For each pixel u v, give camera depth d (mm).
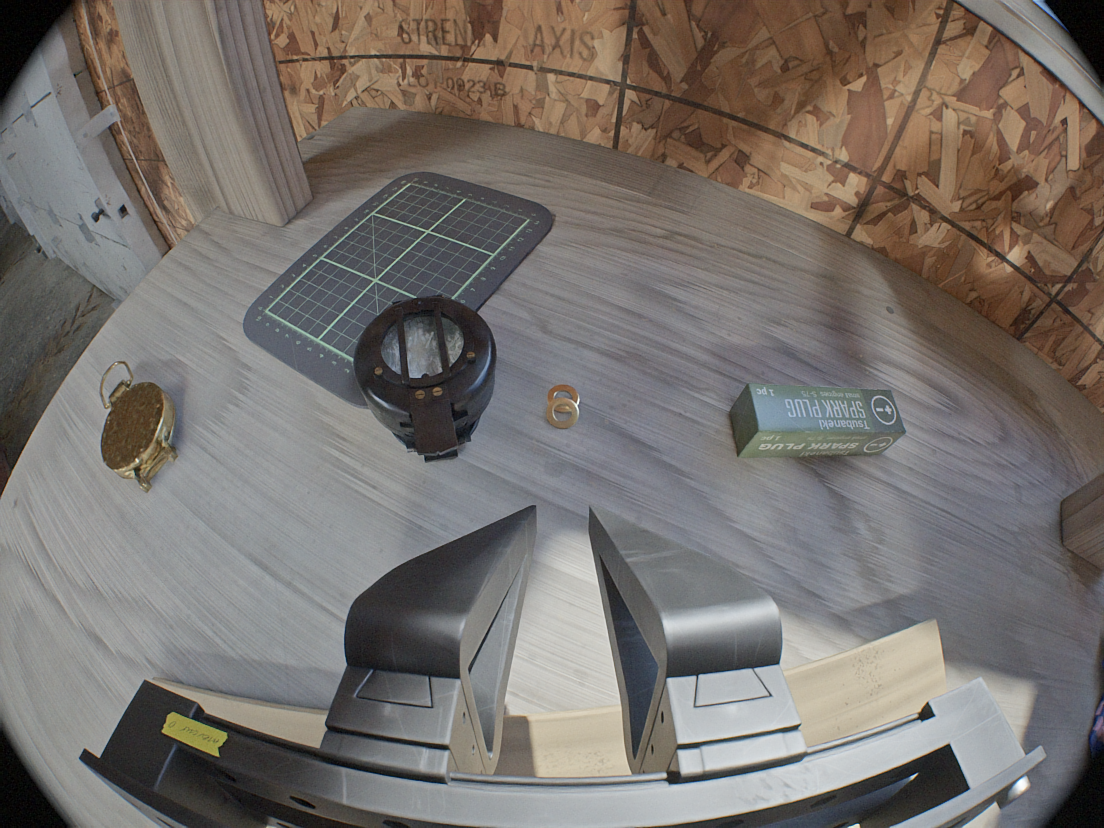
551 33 288
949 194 244
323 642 165
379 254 272
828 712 146
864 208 296
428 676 65
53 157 686
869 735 52
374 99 394
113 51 375
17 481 176
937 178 241
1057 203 182
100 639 144
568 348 243
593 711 150
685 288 270
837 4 183
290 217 292
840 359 251
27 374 1368
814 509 204
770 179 320
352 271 264
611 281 269
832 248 308
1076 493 186
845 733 140
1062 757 108
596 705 160
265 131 231
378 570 183
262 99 214
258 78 202
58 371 1386
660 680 68
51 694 116
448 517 196
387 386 190
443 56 332
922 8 150
